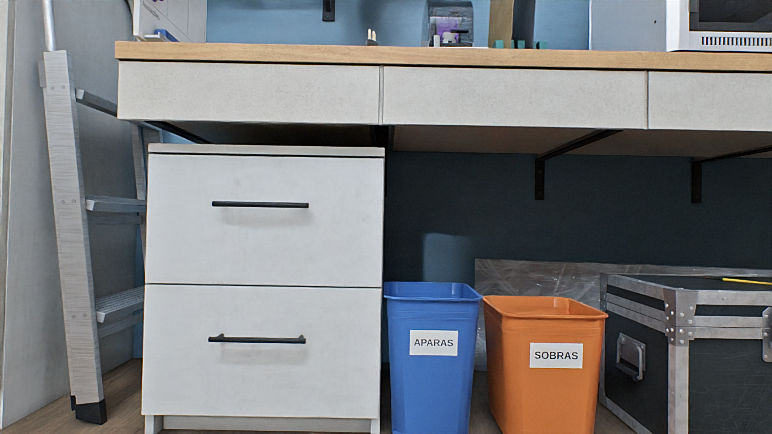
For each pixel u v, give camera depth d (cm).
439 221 156.3
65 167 106.3
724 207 156.7
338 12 157.6
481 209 156.4
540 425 97.9
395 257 156.0
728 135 110.8
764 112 92.6
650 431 99.3
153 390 97.9
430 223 156.3
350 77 92.5
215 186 98.8
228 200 98.7
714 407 90.9
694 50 94.8
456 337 97.3
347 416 97.9
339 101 92.4
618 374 113.2
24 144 107.0
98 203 110.2
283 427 103.8
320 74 92.5
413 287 120.7
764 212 156.7
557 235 156.3
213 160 98.9
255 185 98.8
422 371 97.6
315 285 98.5
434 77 92.6
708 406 90.9
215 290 98.4
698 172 156.3
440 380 97.6
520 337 97.1
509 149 138.1
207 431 103.0
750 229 156.6
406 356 97.4
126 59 92.5
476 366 148.7
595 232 156.4
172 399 97.9
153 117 92.2
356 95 92.4
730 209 156.7
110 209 115.5
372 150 99.1
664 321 94.8
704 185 156.8
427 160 156.7
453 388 97.7
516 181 156.7
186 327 98.2
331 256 98.6
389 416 112.6
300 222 98.7
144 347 98.1
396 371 97.9
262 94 92.4
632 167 156.9
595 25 129.3
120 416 109.8
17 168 105.1
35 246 110.9
